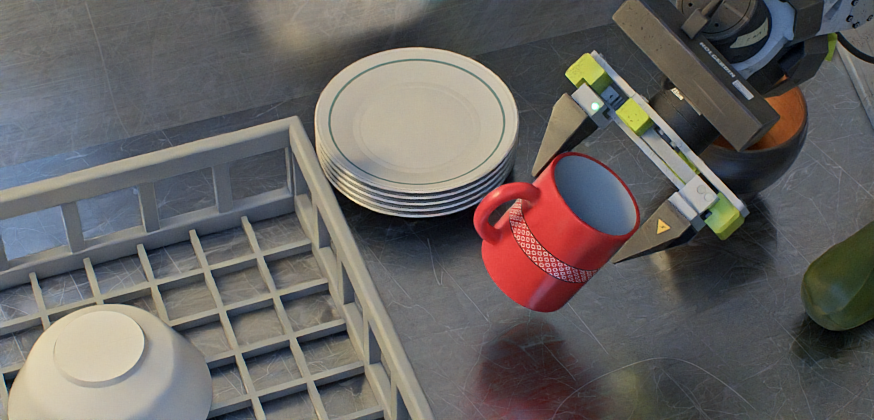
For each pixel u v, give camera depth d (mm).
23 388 1227
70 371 1202
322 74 1487
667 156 1222
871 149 1467
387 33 1479
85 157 1444
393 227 1397
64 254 1344
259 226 1395
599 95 1257
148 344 1226
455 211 1387
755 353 1317
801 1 1162
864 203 1424
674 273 1370
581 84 1253
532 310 1342
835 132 1480
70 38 1361
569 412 1277
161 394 1213
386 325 1203
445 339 1321
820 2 1164
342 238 1257
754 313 1344
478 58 1534
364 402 1280
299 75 1478
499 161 1384
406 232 1394
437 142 1414
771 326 1335
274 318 1332
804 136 1358
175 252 1375
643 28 1118
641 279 1365
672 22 1116
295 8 1422
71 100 1408
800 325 1337
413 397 1162
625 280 1364
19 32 1339
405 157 1402
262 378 1293
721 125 1105
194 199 1414
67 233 1328
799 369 1308
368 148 1408
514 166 1446
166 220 1369
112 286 1351
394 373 1190
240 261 1355
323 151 1398
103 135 1448
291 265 1368
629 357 1313
